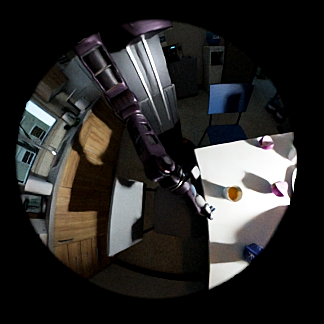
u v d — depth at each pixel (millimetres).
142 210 475
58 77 585
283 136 225
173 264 644
